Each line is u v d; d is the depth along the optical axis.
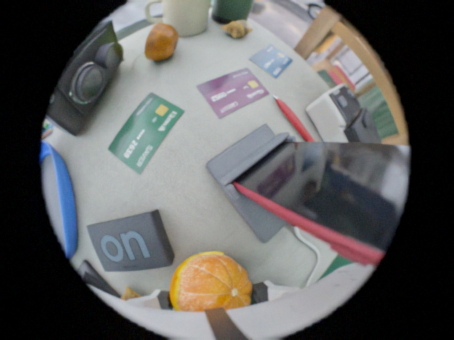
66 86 0.064
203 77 0.168
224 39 0.193
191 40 0.181
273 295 0.074
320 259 0.148
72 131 0.100
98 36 0.068
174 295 0.070
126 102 0.143
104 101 0.137
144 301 0.058
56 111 0.064
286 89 0.191
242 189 0.104
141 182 0.131
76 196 0.109
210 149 0.151
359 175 0.050
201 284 0.074
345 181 0.054
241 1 0.146
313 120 0.179
